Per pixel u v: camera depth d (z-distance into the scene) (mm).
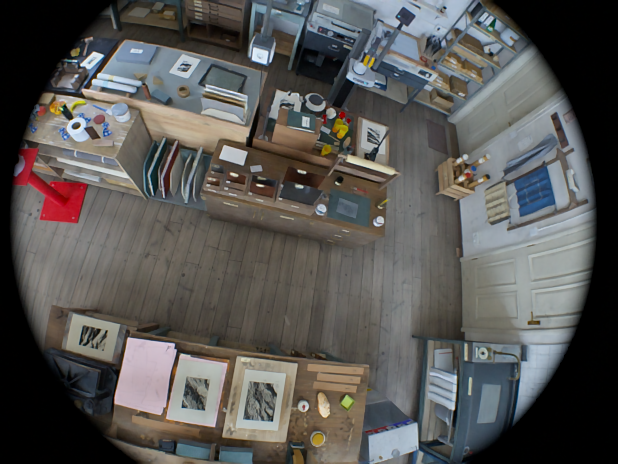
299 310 2716
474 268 3203
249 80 2362
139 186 2383
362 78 2580
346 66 2765
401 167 3705
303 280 2829
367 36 2394
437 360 2619
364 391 1774
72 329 1592
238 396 1557
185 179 2490
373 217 2411
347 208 2360
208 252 2656
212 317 2476
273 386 1627
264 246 2829
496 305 2762
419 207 3565
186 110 2096
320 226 2409
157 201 2674
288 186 1912
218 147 2220
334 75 3830
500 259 2858
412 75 3378
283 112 2083
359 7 3060
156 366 1470
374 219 2371
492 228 3067
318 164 2453
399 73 3402
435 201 3681
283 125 2043
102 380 1500
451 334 3094
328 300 2829
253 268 2726
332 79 3789
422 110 4253
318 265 2923
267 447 1506
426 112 4266
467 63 3518
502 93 3411
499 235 2943
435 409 2472
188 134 2300
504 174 3031
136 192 2556
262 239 2847
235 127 2115
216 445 1436
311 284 2835
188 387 1493
